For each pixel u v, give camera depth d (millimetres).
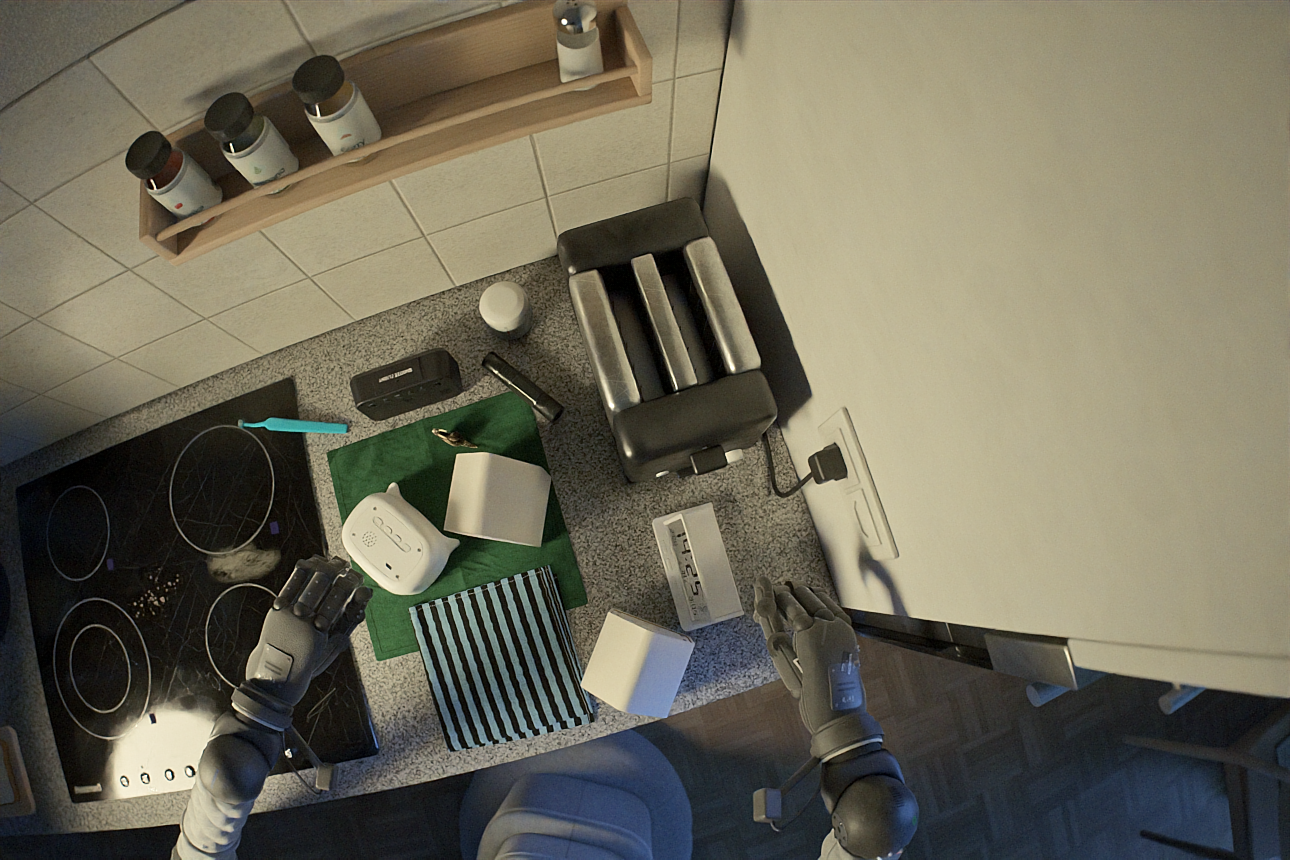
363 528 764
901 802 461
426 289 863
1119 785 1504
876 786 477
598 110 512
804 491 817
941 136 321
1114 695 1566
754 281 756
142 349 727
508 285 822
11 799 700
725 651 780
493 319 814
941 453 438
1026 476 342
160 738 751
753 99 564
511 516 702
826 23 389
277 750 566
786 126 517
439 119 472
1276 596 178
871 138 394
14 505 831
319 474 835
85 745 745
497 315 812
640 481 776
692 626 764
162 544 812
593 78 477
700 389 662
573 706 764
